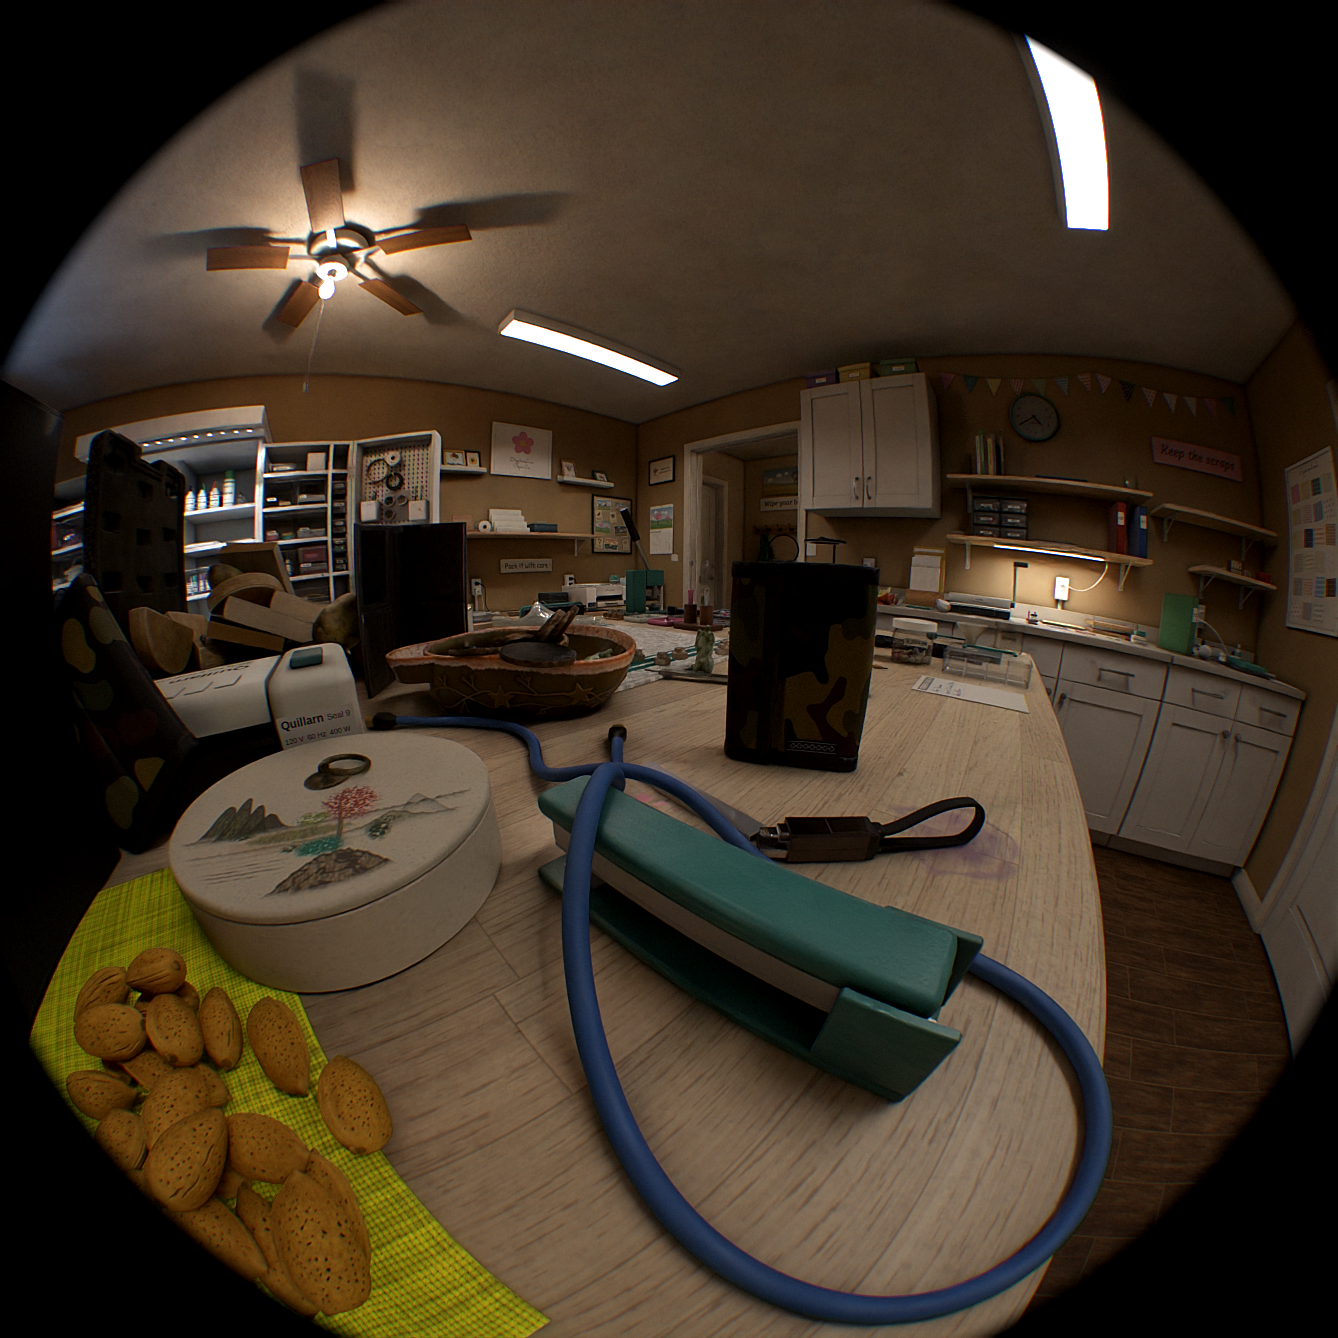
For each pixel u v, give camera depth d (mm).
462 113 330
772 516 4555
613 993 104
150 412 831
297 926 75
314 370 1523
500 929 126
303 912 76
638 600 1078
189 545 1146
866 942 79
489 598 2851
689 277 1341
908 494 1808
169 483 289
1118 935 706
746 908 94
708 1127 62
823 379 1952
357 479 1621
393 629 429
